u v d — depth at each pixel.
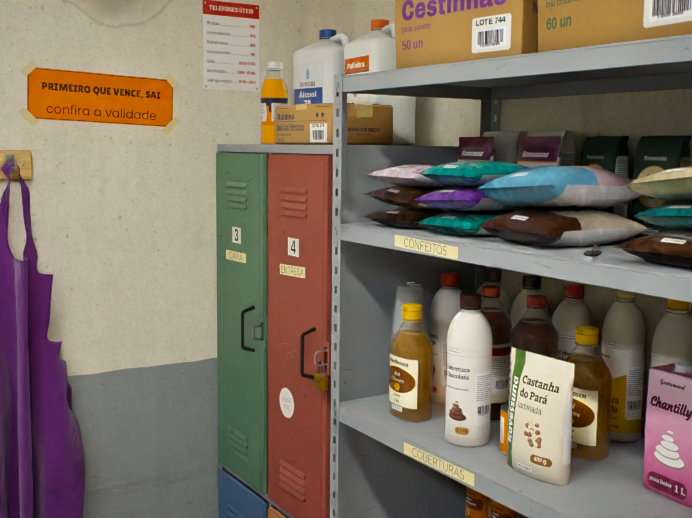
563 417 1.390
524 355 1.467
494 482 1.420
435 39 1.633
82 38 2.141
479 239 1.506
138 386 2.316
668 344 1.488
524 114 1.918
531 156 1.693
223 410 2.367
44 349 2.115
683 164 1.496
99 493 2.291
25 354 2.020
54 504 2.126
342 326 1.838
